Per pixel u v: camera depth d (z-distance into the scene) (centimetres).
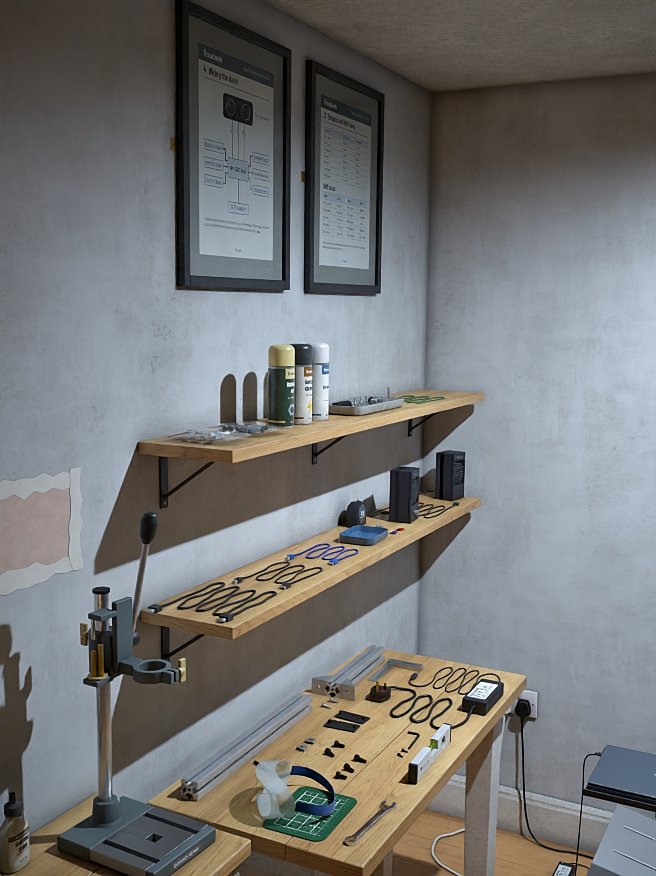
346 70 256.4
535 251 300.5
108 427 182.4
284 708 231.8
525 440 309.0
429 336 319.7
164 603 199.6
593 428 298.8
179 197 195.3
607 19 228.7
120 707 192.0
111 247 179.4
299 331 244.5
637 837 280.4
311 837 182.5
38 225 162.7
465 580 324.0
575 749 313.5
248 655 234.3
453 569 325.5
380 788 201.9
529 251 301.4
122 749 193.6
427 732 228.7
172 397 199.5
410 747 220.1
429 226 315.3
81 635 168.5
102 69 173.7
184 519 206.5
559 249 297.1
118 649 163.2
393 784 203.6
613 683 305.3
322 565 230.3
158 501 197.9
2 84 153.6
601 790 229.6
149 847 163.3
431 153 312.1
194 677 214.4
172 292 196.8
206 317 208.1
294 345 218.4
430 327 319.2
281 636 248.2
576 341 298.0
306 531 256.0
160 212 191.4
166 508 200.5
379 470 294.9
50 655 173.2
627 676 303.0
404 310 302.7
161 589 201.1
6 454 160.3
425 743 222.9
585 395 298.7
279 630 247.0
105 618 159.8
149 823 170.8
